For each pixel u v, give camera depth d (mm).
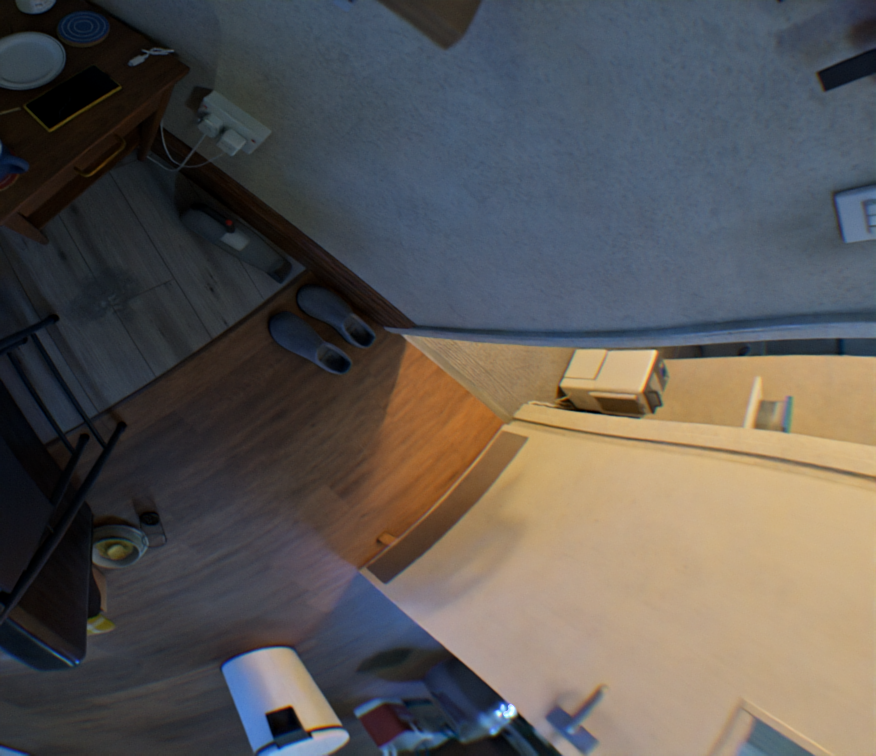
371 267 905
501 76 336
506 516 575
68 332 1077
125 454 965
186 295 1127
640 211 262
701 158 157
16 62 698
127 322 1094
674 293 237
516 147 382
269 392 1040
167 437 988
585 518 316
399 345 1093
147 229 1183
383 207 692
